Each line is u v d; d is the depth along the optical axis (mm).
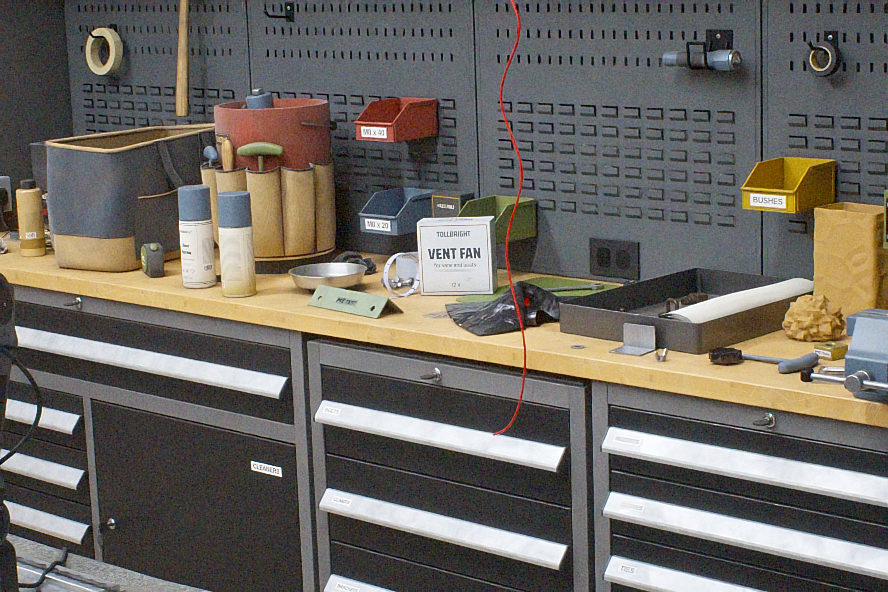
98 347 3812
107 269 3869
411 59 3815
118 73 4458
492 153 3712
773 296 3131
